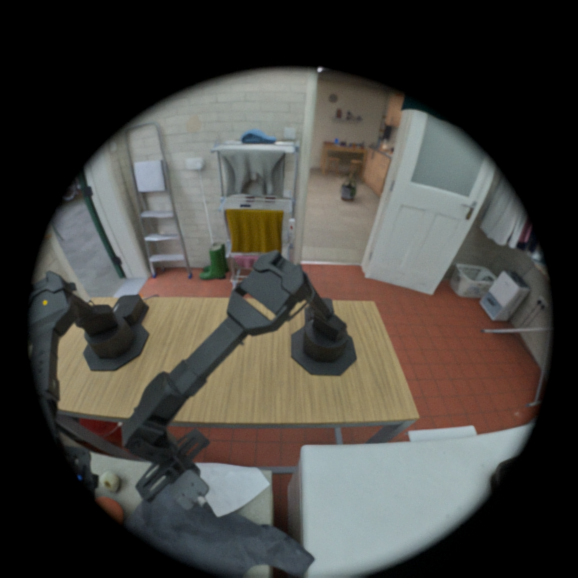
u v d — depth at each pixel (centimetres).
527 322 205.9
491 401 161.3
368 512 49.6
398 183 186.9
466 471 55.5
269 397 60.3
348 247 313.1
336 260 287.5
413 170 176.8
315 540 45.4
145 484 35.7
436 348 196.4
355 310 85.6
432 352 193.1
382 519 48.5
